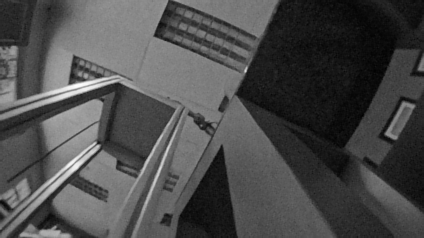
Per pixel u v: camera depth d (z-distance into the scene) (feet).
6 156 5.668
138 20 6.116
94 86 1.269
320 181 0.504
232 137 1.219
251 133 0.934
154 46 6.471
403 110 5.233
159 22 6.355
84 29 6.145
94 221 10.395
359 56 1.522
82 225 10.805
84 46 6.390
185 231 1.561
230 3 5.914
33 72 6.345
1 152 5.311
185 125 7.532
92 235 11.170
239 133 1.117
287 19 1.444
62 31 6.109
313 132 1.774
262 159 0.703
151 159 0.848
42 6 5.171
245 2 5.887
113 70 6.748
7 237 0.542
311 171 0.564
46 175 9.035
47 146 8.175
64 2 5.669
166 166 0.855
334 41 1.488
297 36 1.494
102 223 10.398
